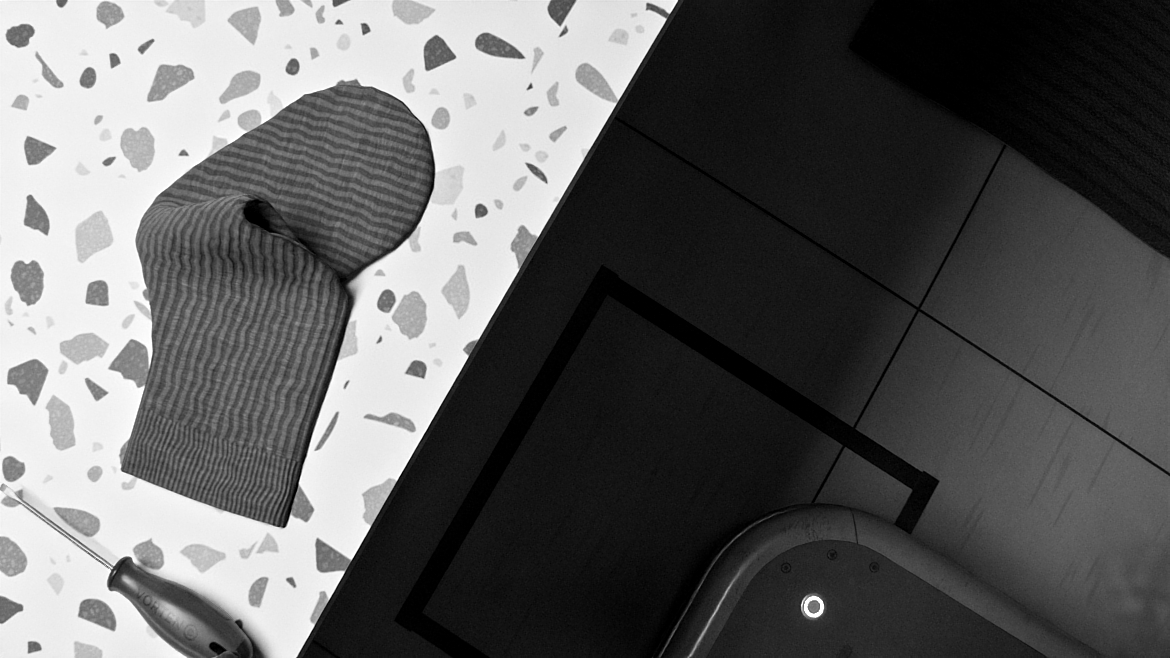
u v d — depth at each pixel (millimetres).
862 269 1459
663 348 1450
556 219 1469
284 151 676
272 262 648
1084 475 1427
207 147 683
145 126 684
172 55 689
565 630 1413
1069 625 1407
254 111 685
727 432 1438
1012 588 1413
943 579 1169
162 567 655
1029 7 1491
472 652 1410
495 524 1428
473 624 1414
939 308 1452
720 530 1424
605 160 1477
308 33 690
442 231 676
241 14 692
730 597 1169
